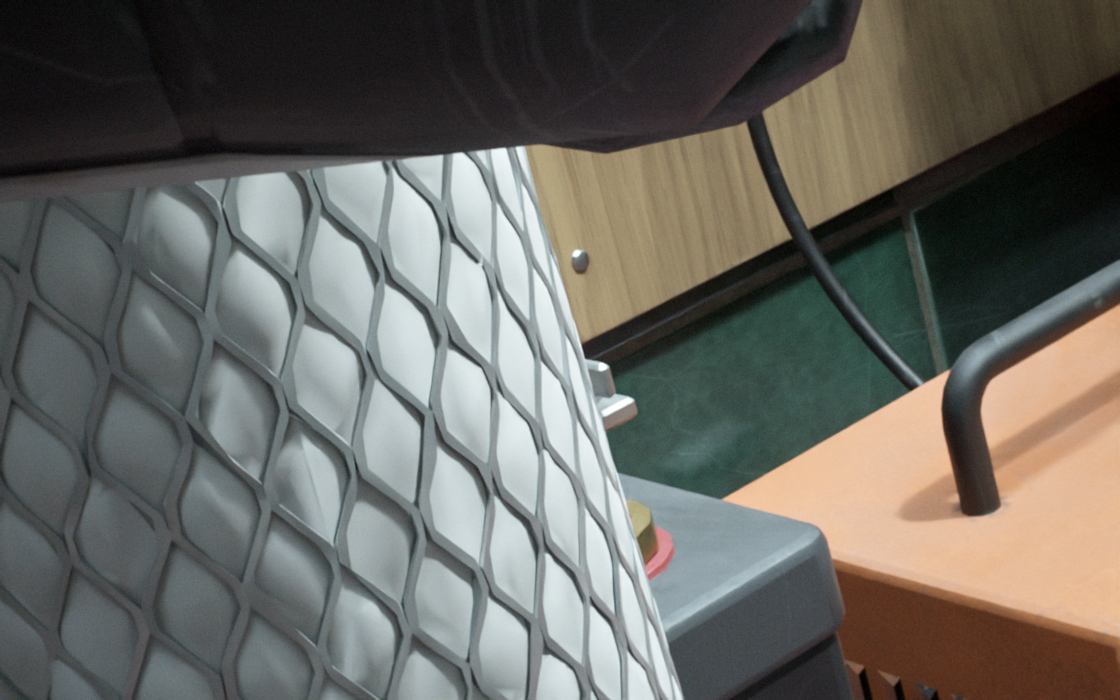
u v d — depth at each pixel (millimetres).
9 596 233
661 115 54
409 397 236
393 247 233
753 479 921
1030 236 997
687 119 55
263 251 224
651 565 431
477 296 243
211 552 230
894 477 597
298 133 53
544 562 251
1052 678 514
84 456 226
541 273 257
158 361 223
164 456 226
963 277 976
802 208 893
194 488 227
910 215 956
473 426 242
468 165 242
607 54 51
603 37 51
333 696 237
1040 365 642
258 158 55
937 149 931
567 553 255
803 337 928
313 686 236
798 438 933
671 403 892
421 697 242
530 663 249
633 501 445
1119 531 536
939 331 972
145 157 54
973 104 940
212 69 50
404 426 236
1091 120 1012
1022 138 991
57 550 229
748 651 421
